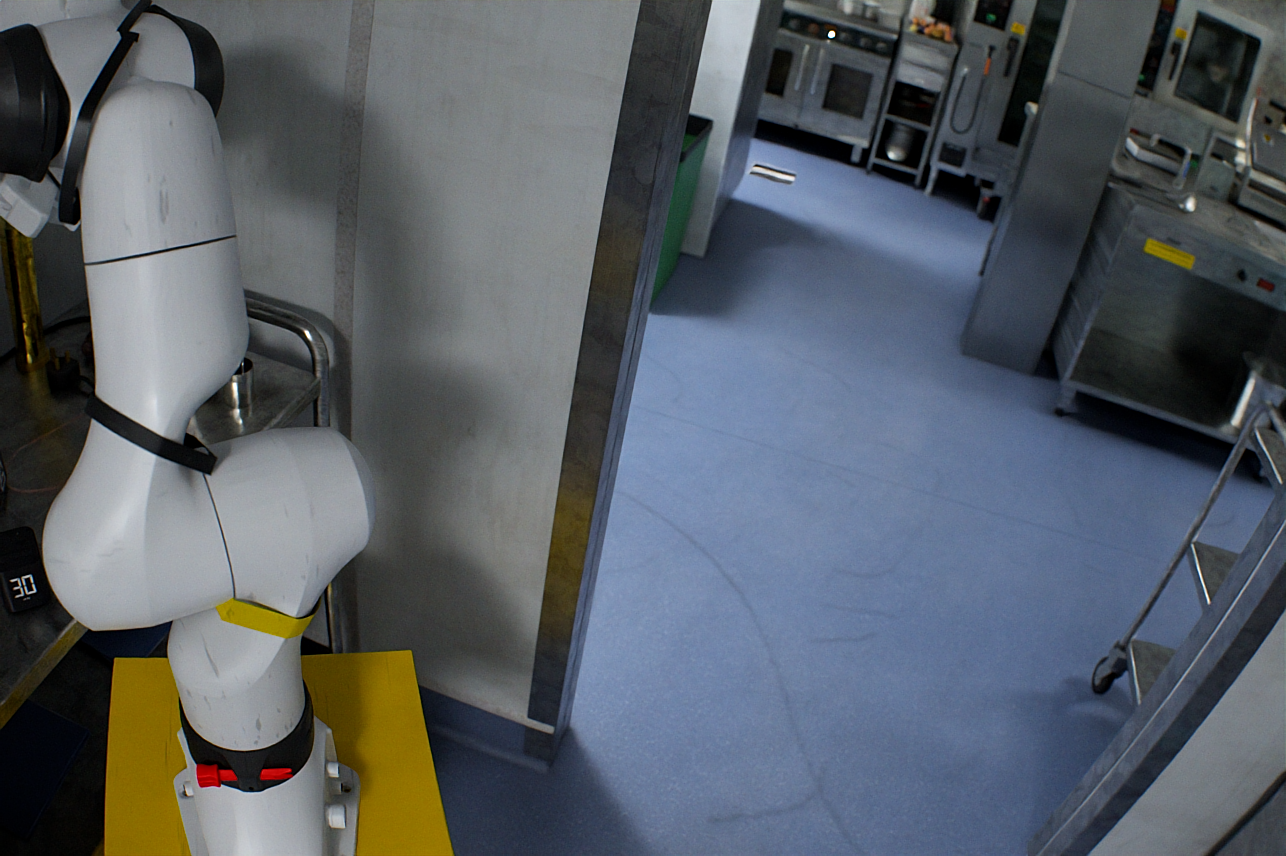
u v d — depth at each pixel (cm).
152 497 51.1
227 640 61.6
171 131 49.0
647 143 108.8
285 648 62.3
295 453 59.6
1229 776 135.5
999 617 234.5
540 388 129.7
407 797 79.8
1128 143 364.5
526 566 146.9
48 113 46.1
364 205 122.4
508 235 119.5
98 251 48.7
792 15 514.9
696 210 382.7
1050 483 295.3
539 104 109.8
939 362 353.5
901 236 466.2
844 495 269.1
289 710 66.5
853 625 223.7
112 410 50.4
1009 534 267.0
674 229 339.4
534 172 114.4
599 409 128.6
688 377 308.3
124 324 49.6
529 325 125.3
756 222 440.1
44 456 96.8
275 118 119.0
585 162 112.2
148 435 50.6
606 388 126.7
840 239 443.5
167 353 50.7
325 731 74.4
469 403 134.0
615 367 124.8
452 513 145.4
